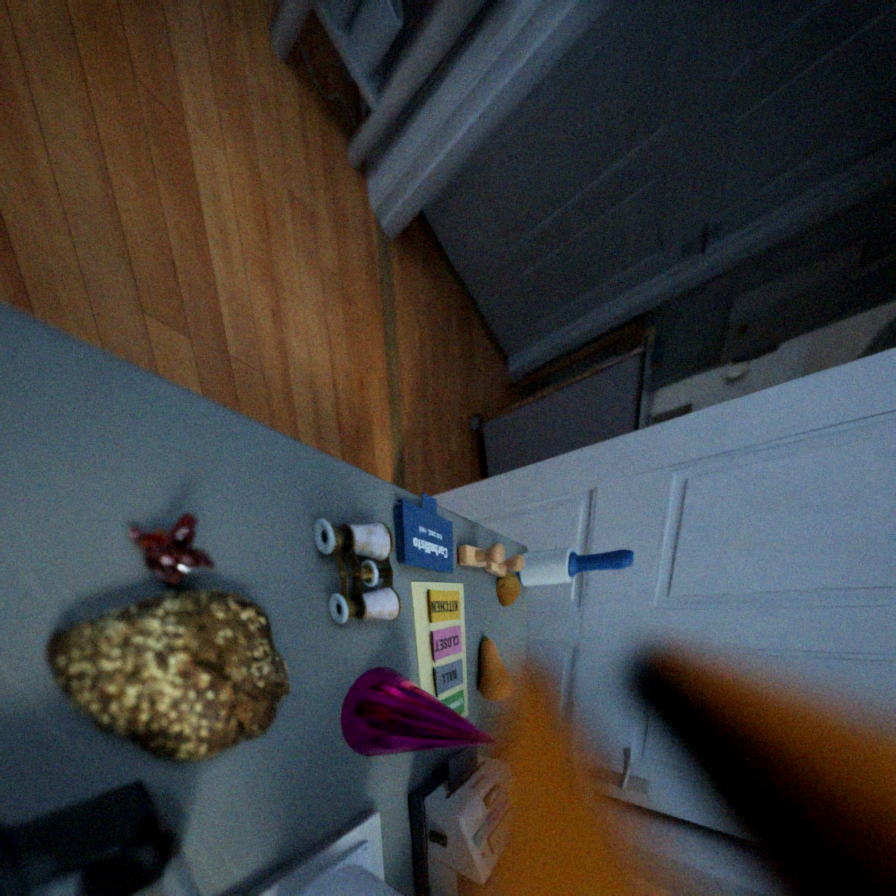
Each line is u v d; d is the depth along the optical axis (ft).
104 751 0.546
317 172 2.821
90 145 1.784
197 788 0.673
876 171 3.521
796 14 2.662
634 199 3.835
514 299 5.025
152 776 0.606
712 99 3.085
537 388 6.370
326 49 2.755
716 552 2.123
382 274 3.525
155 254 2.049
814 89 3.049
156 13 1.925
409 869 1.424
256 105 2.393
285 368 2.803
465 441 5.363
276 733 0.807
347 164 3.041
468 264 4.494
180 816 0.653
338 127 2.926
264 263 2.567
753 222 4.076
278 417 2.805
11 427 0.430
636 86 2.999
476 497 3.181
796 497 1.879
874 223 4.000
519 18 2.274
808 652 1.912
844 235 4.123
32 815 0.488
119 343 1.968
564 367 6.033
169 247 2.099
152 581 0.571
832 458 1.782
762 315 4.896
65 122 1.707
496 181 3.636
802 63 2.897
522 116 3.169
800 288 4.545
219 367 2.405
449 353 4.705
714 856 2.209
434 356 4.435
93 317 1.870
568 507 2.666
